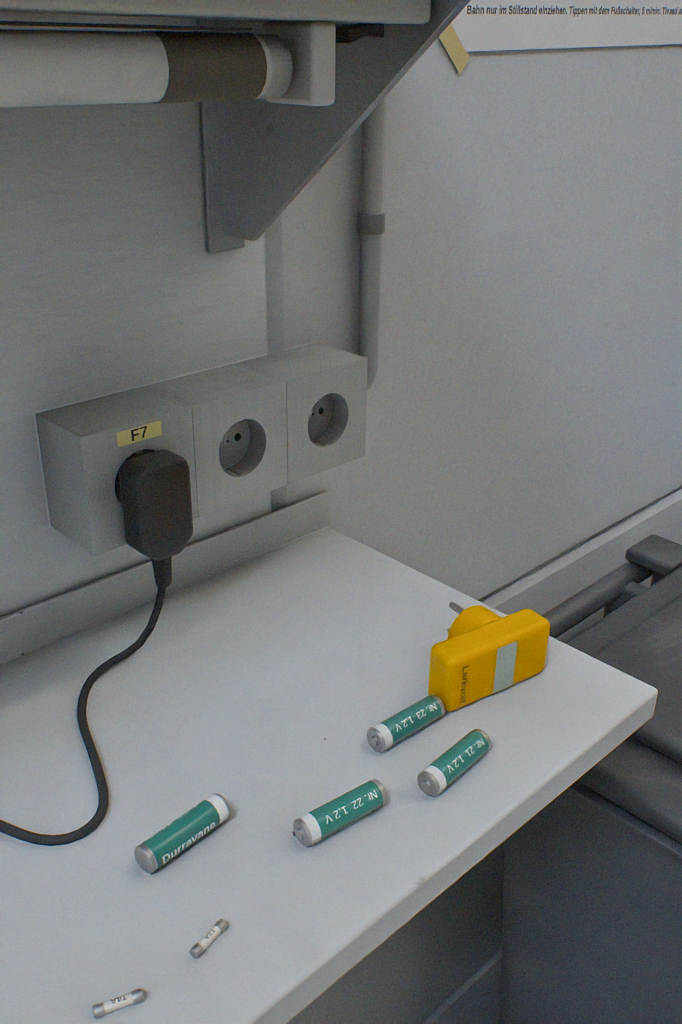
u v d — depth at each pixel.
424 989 1.207
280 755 0.522
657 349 1.081
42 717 0.549
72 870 0.448
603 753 0.552
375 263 0.693
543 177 0.830
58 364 0.563
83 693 0.561
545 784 0.509
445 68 0.705
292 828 0.474
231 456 0.635
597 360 0.996
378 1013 1.138
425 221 0.744
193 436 0.585
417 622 0.645
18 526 0.580
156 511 0.553
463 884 1.186
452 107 0.723
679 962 0.771
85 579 0.628
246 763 0.516
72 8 0.328
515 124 0.781
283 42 0.412
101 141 0.536
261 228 0.580
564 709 0.562
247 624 0.639
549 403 0.958
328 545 0.741
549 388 0.949
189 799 0.491
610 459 1.089
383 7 0.422
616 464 1.104
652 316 1.048
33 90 0.342
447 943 1.210
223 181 0.592
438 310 0.790
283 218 0.645
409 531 0.863
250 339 0.659
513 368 0.894
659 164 0.956
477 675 0.555
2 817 0.478
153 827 0.473
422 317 0.779
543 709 0.562
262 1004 0.387
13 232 0.518
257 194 0.573
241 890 0.439
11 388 0.547
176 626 0.636
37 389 0.559
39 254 0.533
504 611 1.033
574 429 1.010
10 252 0.521
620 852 0.776
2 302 0.527
